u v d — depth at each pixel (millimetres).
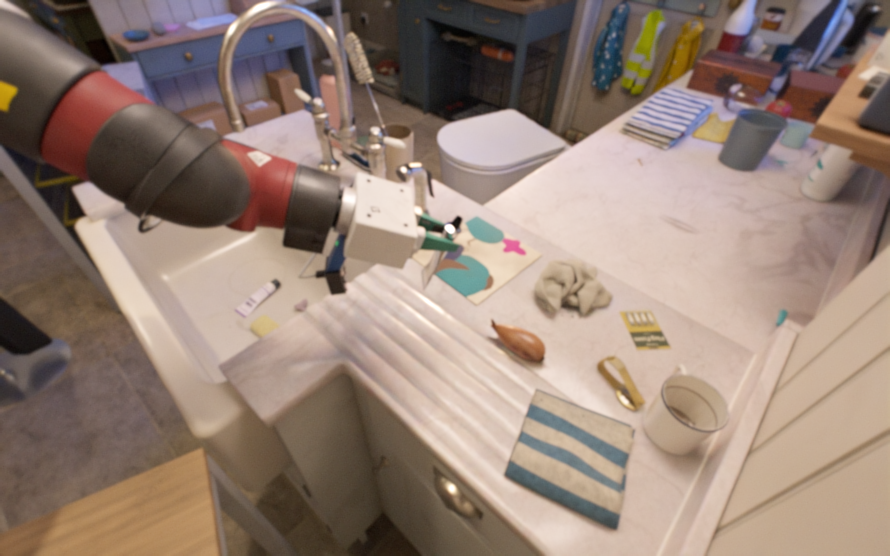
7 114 283
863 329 428
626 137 1244
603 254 870
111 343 1777
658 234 923
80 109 297
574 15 2781
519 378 657
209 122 2118
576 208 982
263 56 2317
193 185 340
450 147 1923
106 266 843
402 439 713
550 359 684
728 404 636
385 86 3630
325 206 489
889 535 224
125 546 490
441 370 663
